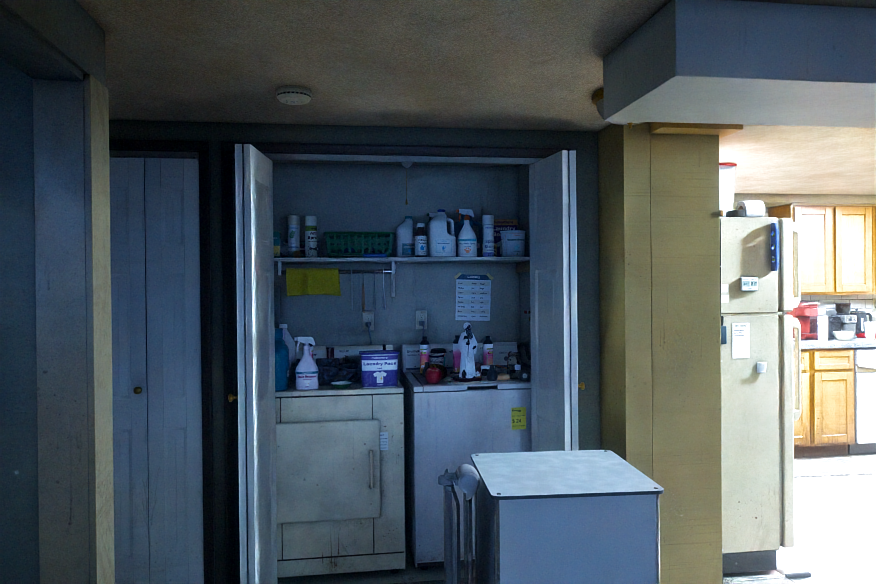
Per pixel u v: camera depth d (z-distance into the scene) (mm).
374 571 3336
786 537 3266
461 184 4115
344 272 3624
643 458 2949
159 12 1772
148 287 2931
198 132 2947
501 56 2141
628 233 2934
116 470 2921
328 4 1732
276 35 1943
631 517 1749
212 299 2959
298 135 3010
